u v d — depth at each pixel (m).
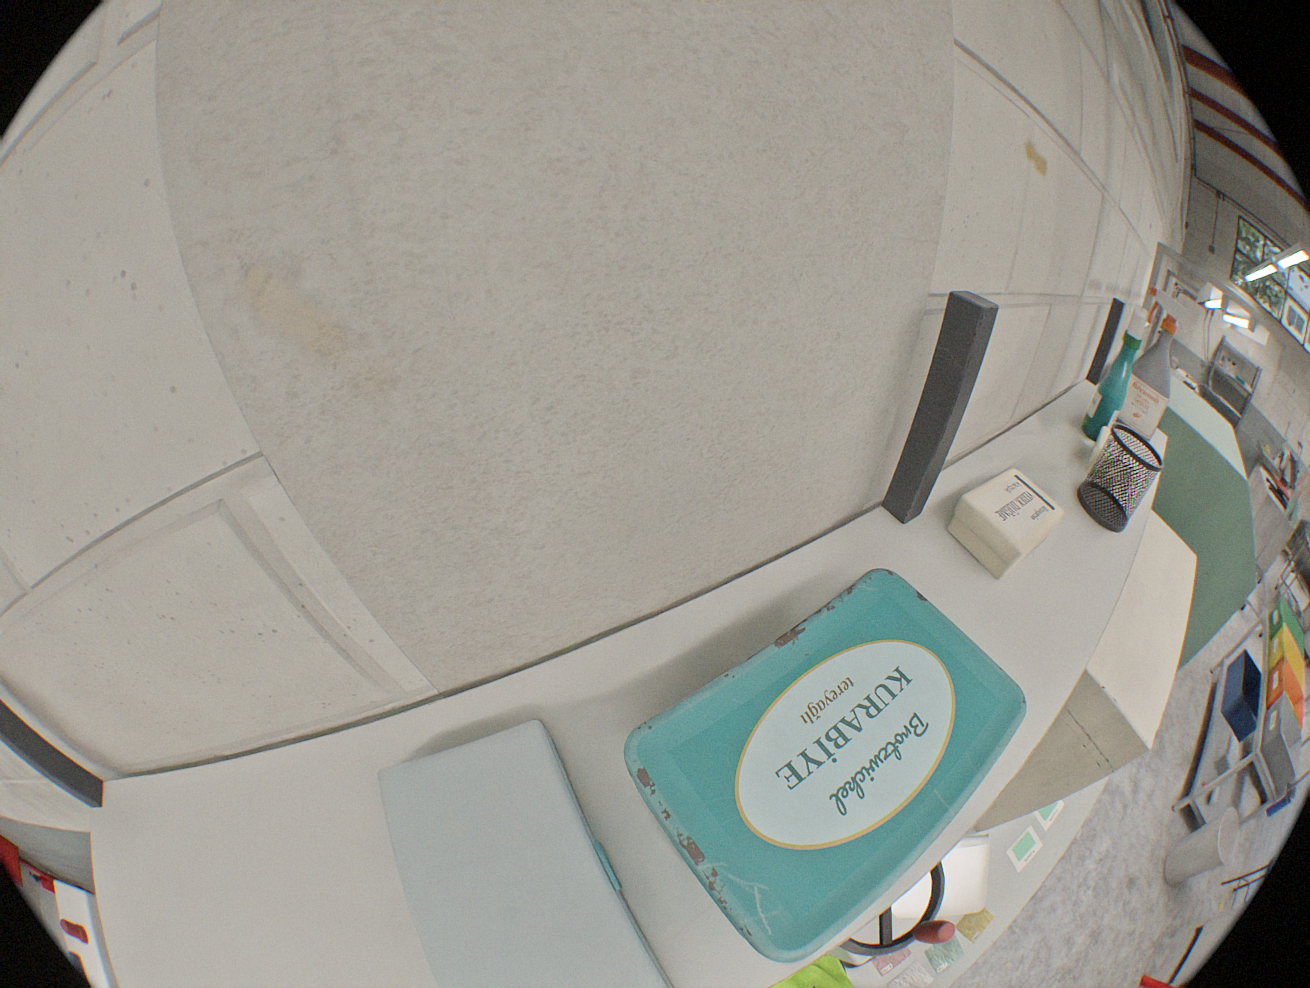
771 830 0.145
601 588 0.285
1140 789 0.819
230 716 0.203
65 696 0.106
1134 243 0.490
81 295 0.057
